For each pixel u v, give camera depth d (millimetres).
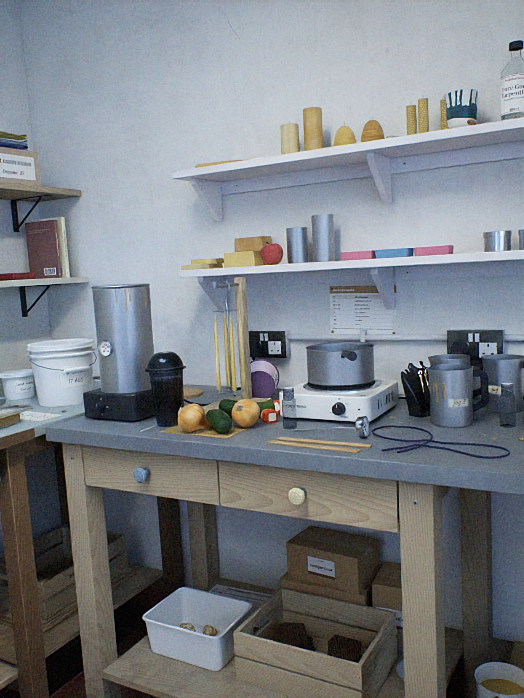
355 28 1856
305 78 1950
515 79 1548
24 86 2494
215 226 2174
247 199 2101
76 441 1710
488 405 1652
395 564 1958
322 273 1983
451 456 1297
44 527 2610
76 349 2031
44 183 2529
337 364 1649
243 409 1597
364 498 1358
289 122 1994
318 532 2052
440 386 1513
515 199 1710
